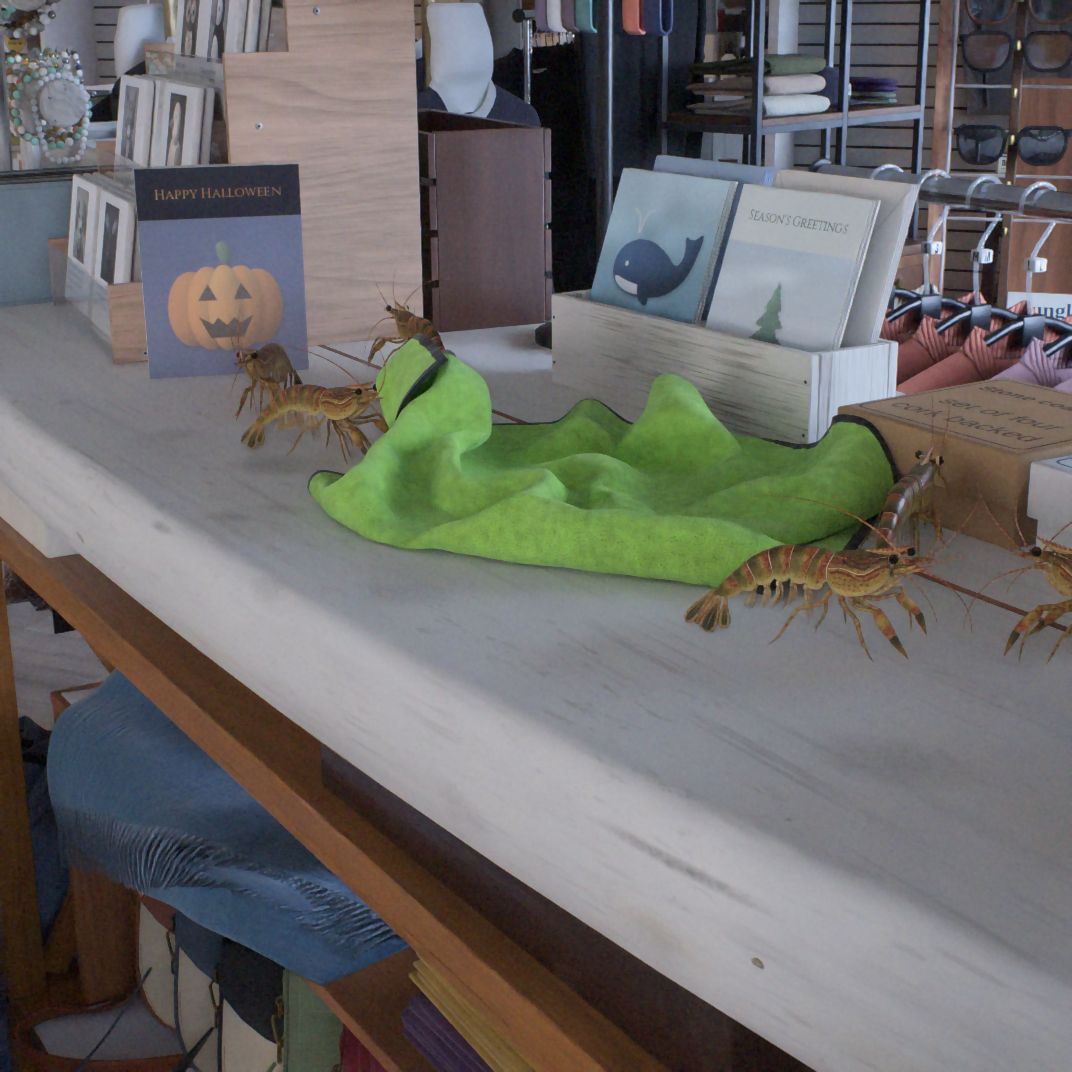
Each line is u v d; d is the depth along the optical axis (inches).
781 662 26.79
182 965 65.18
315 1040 58.81
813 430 37.75
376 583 30.53
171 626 37.48
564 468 35.05
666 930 23.04
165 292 46.14
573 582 30.47
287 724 41.36
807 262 38.99
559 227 204.77
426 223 51.70
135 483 36.87
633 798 22.89
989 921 19.35
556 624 28.48
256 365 41.84
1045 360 62.88
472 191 51.71
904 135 262.89
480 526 31.34
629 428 39.78
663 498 35.05
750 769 23.16
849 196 38.49
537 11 51.94
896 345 38.52
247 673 32.82
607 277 44.74
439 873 33.90
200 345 46.77
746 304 40.41
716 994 23.13
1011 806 22.04
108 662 71.16
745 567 27.60
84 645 165.12
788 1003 21.40
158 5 126.39
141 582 36.38
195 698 42.93
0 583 67.67
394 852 35.19
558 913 30.18
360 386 37.75
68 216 57.83
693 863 21.96
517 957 31.34
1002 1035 18.54
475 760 25.63
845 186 39.72
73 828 63.12
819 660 26.85
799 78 189.72
